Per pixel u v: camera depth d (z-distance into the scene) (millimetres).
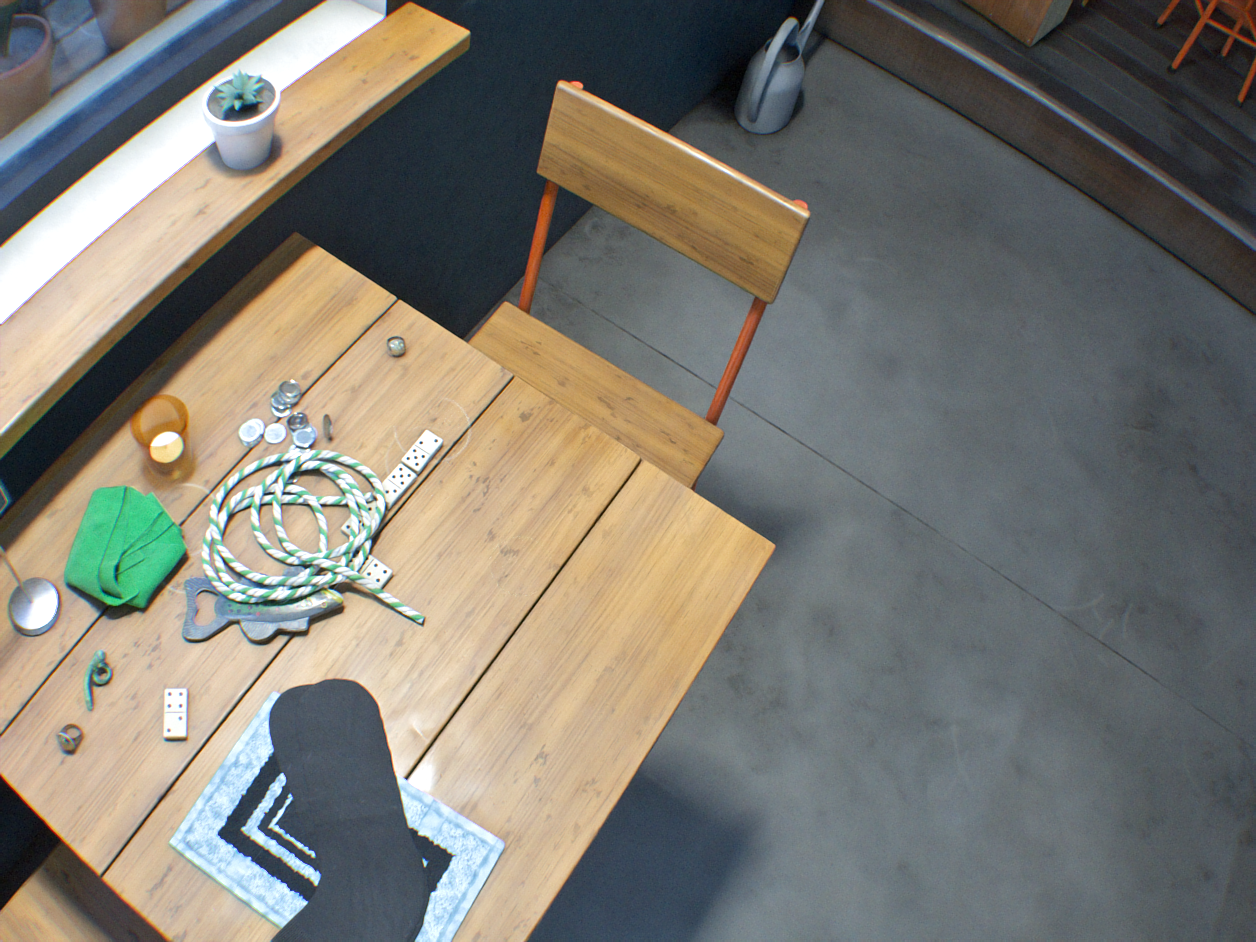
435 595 1073
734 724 1872
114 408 1106
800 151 2722
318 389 1172
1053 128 2823
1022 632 2085
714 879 1717
